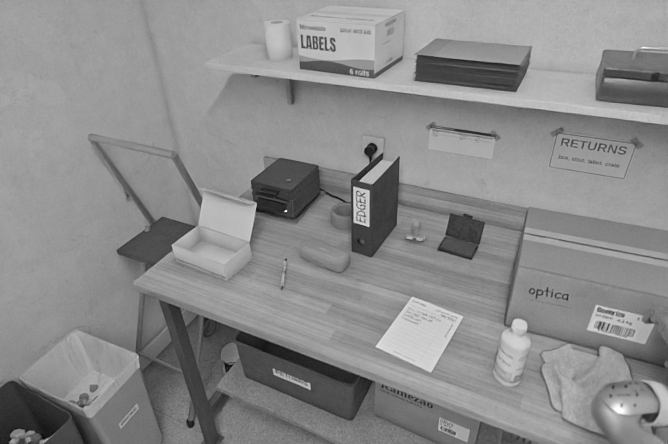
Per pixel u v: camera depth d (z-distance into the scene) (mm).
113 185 1864
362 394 1763
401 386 1091
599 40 1206
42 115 1548
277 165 1739
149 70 1897
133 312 2116
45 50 1510
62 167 1652
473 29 1326
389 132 1612
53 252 1694
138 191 1986
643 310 1038
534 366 1111
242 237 1465
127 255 1836
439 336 1195
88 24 1621
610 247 1143
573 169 1400
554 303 1120
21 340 1658
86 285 1854
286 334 1223
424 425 1631
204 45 1771
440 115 1500
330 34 1279
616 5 1153
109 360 1790
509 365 1030
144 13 1816
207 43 1761
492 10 1280
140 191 1996
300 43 1339
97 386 1818
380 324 1239
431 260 1450
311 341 1200
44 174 1599
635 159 1312
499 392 1057
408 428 1686
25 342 1674
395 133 1604
